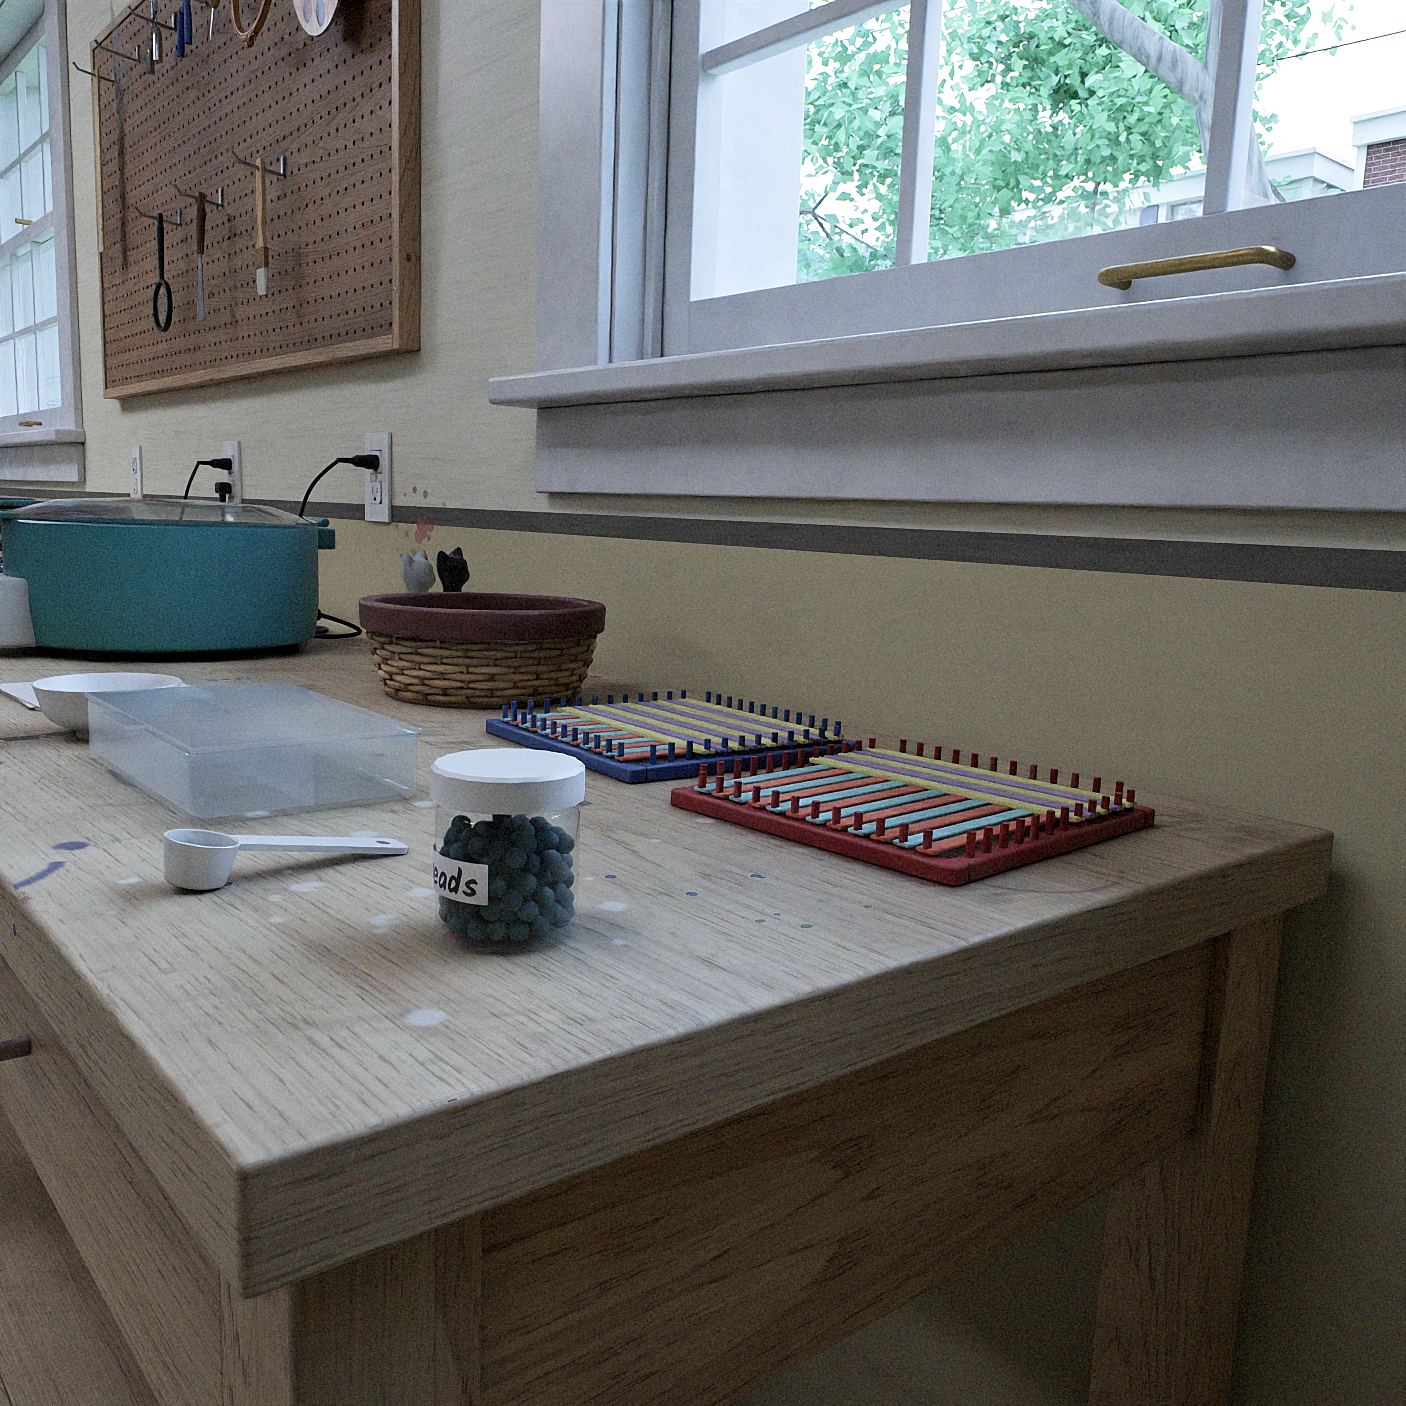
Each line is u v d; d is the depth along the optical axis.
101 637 1.149
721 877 0.551
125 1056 0.375
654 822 0.644
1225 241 0.775
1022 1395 0.902
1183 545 0.758
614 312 1.190
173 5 2.010
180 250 2.070
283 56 1.687
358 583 1.682
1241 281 0.769
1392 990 0.682
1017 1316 0.900
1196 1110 0.690
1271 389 0.694
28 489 3.188
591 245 1.180
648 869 0.559
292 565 1.243
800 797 0.657
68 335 2.698
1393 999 0.682
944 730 0.913
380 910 0.489
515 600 1.133
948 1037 0.529
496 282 1.352
